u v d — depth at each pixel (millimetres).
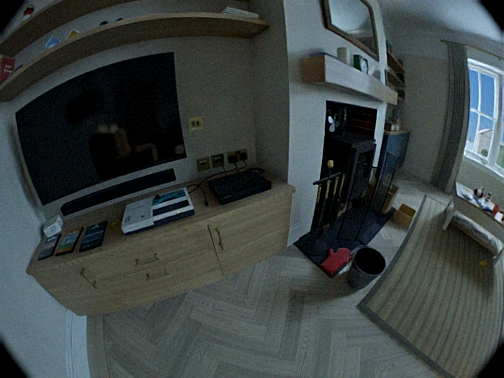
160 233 588
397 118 1766
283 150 912
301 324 692
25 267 228
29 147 302
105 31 298
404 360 286
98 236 524
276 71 738
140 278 627
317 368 444
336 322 659
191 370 453
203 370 463
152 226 607
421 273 732
